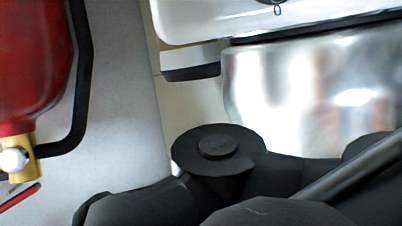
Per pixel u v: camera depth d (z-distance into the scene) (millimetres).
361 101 416
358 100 416
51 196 781
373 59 415
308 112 426
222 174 75
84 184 778
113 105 765
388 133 79
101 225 71
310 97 422
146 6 740
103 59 758
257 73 444
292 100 428
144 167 773
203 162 77
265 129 451
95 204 73
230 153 78
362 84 415
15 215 785
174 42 357
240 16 348
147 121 766
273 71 435
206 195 75
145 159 772
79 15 649
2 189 781
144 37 754
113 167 774
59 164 776
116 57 758
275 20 351
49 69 625
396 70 417
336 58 416
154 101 763
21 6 600
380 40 415
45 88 629
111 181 776
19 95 613
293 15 349
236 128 83
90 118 767
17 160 645
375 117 420
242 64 456
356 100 416
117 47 756
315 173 74
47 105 645
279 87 433
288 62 428
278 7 346
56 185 779
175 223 72
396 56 417
